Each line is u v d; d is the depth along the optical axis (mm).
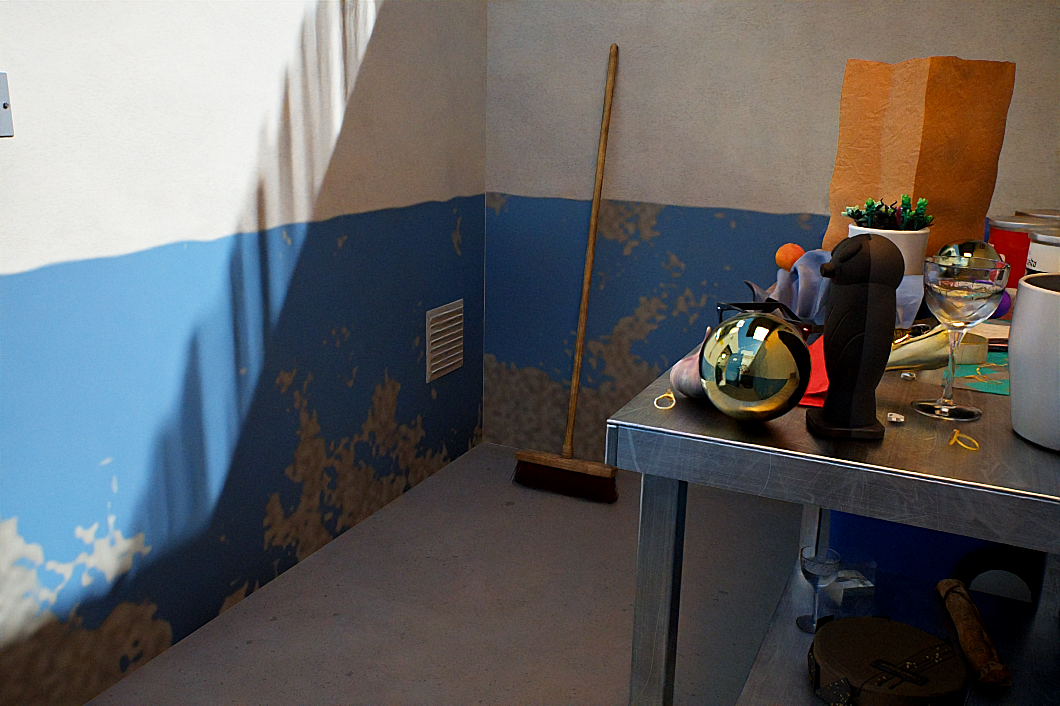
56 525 1694
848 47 2460
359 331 2468
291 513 2306
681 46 2642
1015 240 1433
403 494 2781
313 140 2200
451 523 2599
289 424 2254
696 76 2642
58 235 1621
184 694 1843
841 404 824
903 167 1528
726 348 817
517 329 3064
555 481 2786
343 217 2342
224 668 1927
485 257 3056
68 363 1672
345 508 2516
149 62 1748
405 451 2760
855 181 1601
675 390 945
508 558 2409
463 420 3070
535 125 2881
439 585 2269
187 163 1861
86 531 1756
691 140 2687
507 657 1984
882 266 781
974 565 2099
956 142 1542
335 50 2232
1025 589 2068
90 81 1640
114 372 1765
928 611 1824
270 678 1897
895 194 1546
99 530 1782
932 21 2367
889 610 1823
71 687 1774
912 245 1422
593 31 2740
